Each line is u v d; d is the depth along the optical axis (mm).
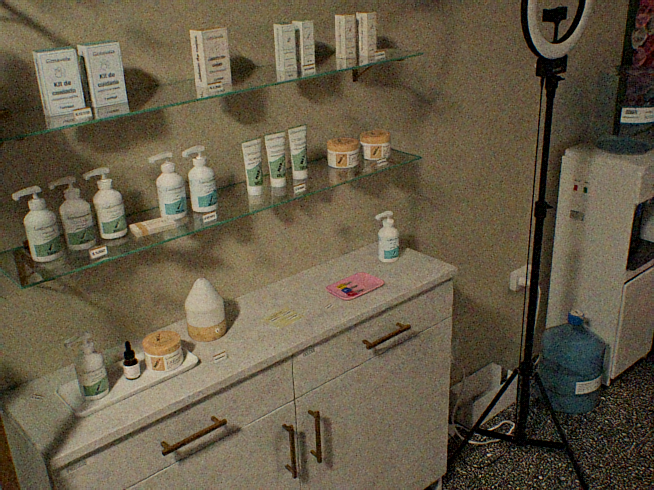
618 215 2688
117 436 1495
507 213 2742
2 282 1553
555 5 2564
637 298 2853
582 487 2381
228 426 1709
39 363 1663
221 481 1746
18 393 1615
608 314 2846
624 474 2520
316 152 2030
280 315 1888
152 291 1807
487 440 2708
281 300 1964
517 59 2510
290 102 1920
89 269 1678
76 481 1475
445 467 2413
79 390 1607
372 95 2108
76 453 1442
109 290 1727
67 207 1486
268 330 1823
